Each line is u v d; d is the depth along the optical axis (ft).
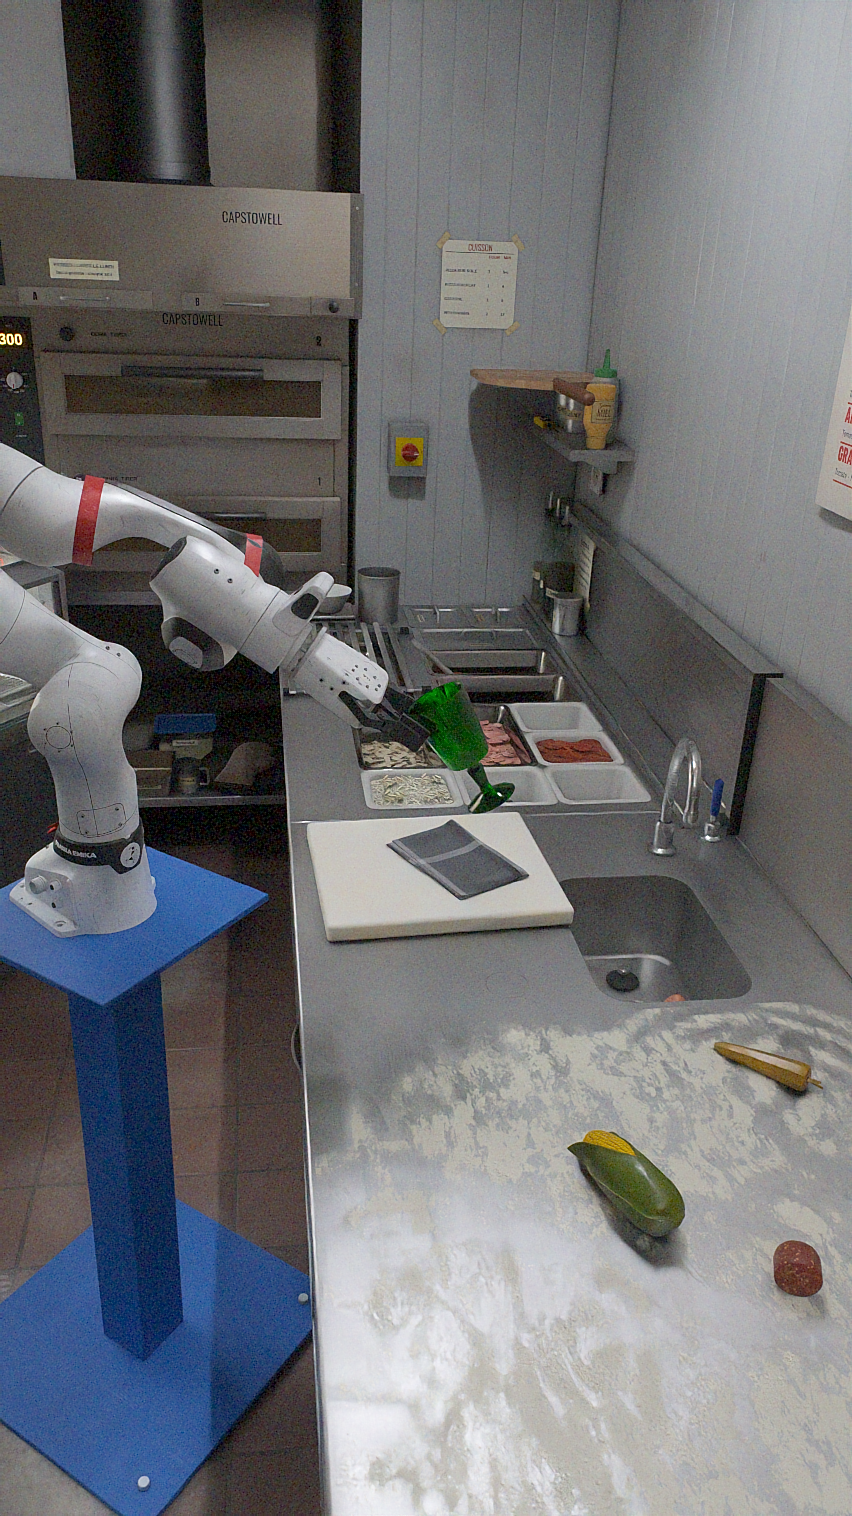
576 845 6.334
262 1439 6.243
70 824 5.196
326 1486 3.071
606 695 8.180
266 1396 6.468
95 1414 6.285
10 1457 6.114
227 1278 7.111
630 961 6.189
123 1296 6.450
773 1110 4.449
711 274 7.085
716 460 7.060
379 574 9.930
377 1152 4.166
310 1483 6.039
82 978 5.041
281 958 10.325
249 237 8.557
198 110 10.138
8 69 8.366
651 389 8.196
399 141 8.893
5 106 8.411
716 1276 3.725
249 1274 7.143
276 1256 7.341
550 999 5.041
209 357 9.514
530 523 10.304
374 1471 3.103
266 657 4.273
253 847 12.155
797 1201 4.032
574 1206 3.970
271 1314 6.889
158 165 10.099
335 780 6.973
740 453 6.706
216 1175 7.944
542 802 6.785
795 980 5.243
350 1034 4.770
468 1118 4.341
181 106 9.996
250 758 11.852
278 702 13.737
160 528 4.595
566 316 9.598
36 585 8.795
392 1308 3.569
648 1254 3.795
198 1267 7.178
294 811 6.581
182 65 9.884
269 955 10.360
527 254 9.355
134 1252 6.223
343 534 10.437
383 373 9.596
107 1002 4.897
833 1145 4.288
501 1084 4.524
